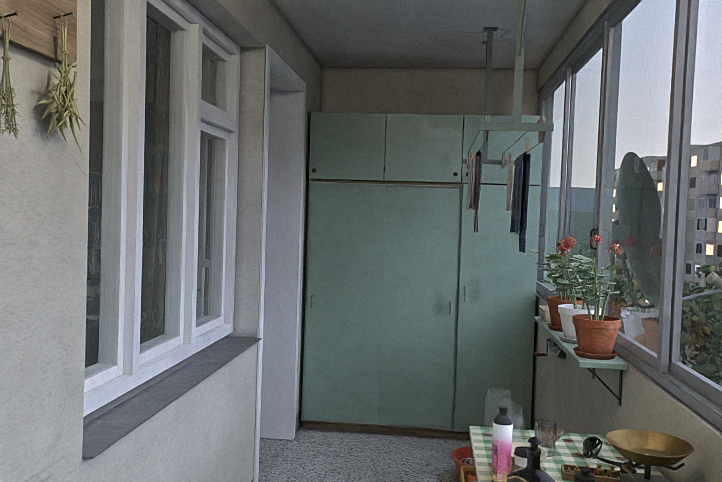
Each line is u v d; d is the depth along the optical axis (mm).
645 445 1838
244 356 3297
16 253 1474
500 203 4529
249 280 3513
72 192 1688
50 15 1537
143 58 2351
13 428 1492
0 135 1408
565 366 3575
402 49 4511
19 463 1519
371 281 4630
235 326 3529
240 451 3295
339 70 5123
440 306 4601
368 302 4637
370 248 4624
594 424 2920
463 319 4579
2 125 1413
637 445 1840
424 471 4045
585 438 2309
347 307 4653
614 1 2918
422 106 5067
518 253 4527
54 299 1627
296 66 4240
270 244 4496
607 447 2227
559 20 3758
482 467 2005
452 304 4592
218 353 3100
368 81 5103
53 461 1654
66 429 1706
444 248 4586
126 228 2346
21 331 1504
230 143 3447
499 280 4545
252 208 3500
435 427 4613
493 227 4538
